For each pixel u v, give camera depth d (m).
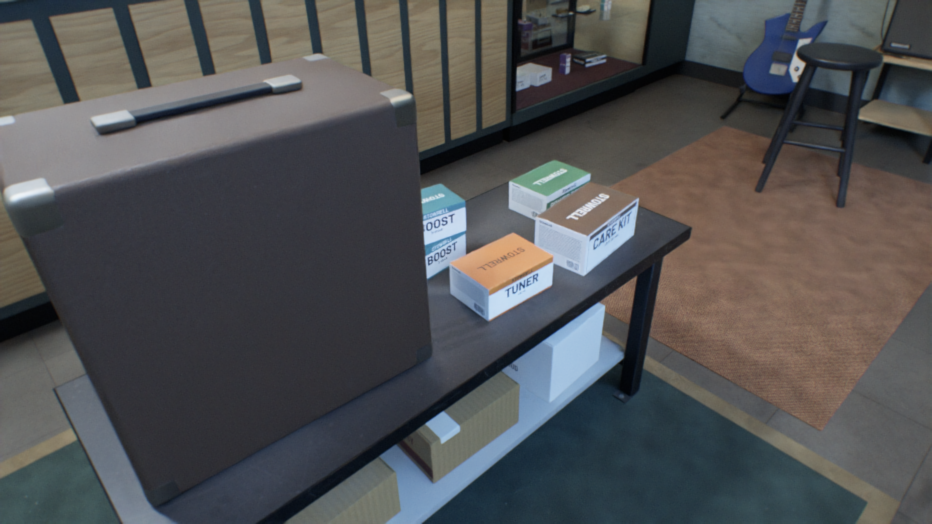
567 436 1.499
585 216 1.211
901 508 1.330
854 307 1.908
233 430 0.802
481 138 2.912
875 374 1.669
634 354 1.525
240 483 0.811
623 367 1.573
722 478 1.394
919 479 1.391
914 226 2.312
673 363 1.714
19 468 1.438
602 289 1.164
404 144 0.787
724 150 2.914
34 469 1.435
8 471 1.431
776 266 2.100
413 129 0.787
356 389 0.919
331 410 0.905
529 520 1.312
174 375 0.713
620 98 3.551
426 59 2.429
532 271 1.107
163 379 0.706
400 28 2.289
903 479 1.391
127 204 0.602
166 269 0.654
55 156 0.619
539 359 1.372
